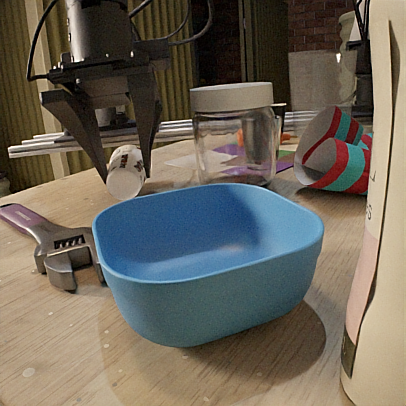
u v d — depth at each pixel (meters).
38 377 0.130
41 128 1.771
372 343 0.094
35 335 0.155
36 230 0.253
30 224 0.265
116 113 0.680
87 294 0.187
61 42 1.558
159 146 2.278
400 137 0.077
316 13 3.566
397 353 0.087
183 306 0.117
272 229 0.193
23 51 1.670
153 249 0.204
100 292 0.188
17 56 1.716
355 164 0.263
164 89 2.224
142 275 0.190
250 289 0.125
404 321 0.085
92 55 0.273
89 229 0.240
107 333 0.155
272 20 3.422
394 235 0.084
